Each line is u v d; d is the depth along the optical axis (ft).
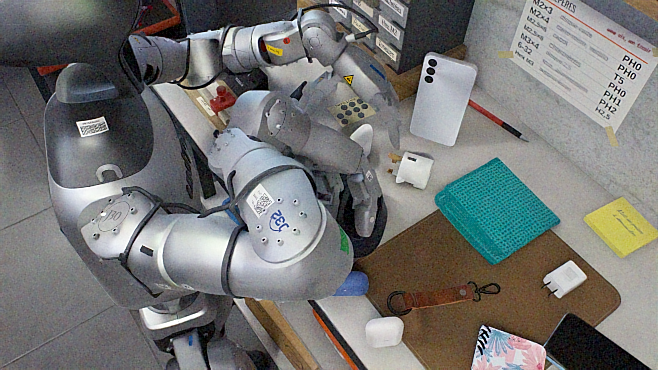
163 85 3.220
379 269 2.540
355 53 2.623
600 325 2.431
